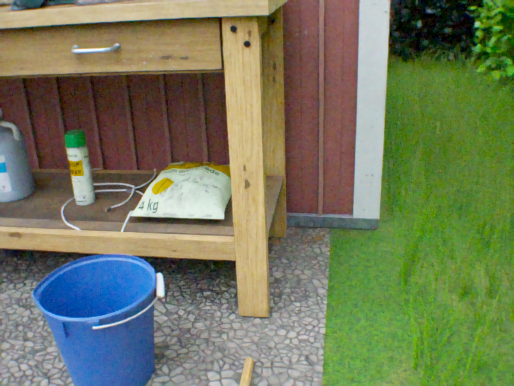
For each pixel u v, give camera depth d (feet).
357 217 6.537
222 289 5.541
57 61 4.377
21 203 5.769
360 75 5.853
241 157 4.436
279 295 5.403
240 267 4.867
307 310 5.149
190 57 4.187
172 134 6.572
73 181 5.563
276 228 6.433
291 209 6.717
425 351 4.162
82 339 3.797
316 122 6.217
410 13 15.001
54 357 4.651
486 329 4.330
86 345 3.826
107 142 6.758
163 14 3.969
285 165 6.494
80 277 4.467
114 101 6.518
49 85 6.573
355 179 6.349
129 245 4.986
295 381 4.268
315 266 5.830
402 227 6.402
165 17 3.976
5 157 5.614
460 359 4.105
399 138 8.331
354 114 6.107
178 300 5.400
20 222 5.330
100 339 3.809
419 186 7.107
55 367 4.526
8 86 6.668
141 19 4.011
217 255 4.871
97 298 4.581
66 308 4.396
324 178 6.478
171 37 4.146
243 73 4.151
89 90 6.456
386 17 5.563
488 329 4.590
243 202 4.599
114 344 3.874
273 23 5.483
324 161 6.392
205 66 4.197
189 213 5.093
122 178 6.304
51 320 3.820
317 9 5.711
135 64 4.281
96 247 5.059
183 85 6.299
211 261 6.074
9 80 6.635
